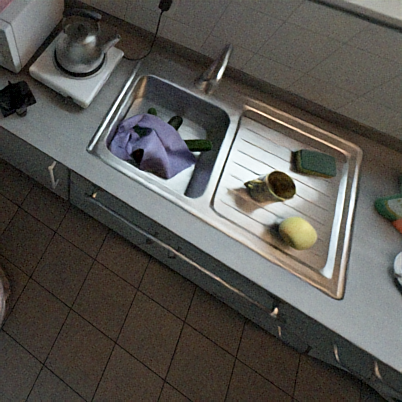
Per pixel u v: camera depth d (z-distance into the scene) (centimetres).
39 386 136.0
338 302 75.9
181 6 97.5
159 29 110.5
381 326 73.4
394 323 73.6
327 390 132.9
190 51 109.3
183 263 121.7
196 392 133.7
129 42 117.7
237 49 98.4
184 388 134.4
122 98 105.5
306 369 136.5
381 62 77.1
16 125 101.7
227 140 97.1
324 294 76.8
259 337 142.4
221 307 148.4
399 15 67.3
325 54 83.6
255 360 138.4
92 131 100.0
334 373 135.6
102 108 104.0
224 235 83.9
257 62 98.0
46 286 154.5
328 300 76.2
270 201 83.8
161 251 128.0
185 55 112.2
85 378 136.9
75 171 93.7
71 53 96.5
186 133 114.5
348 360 95.0
